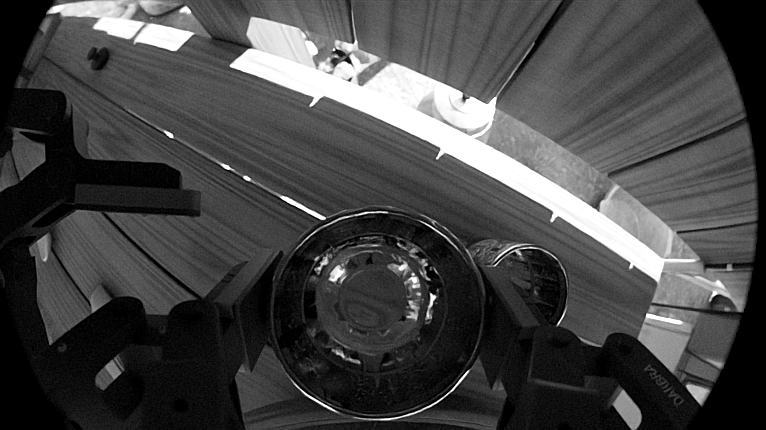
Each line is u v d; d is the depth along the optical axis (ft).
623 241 0.974
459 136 1.039
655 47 0.332
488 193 1.014
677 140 0.477
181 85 1.106
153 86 1.115
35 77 1.253
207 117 1.080
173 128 1.082
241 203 1.030
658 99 0.432
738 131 0.263
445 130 1.043
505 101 0.830
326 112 1.063
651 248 3.245
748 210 0.353
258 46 1.144
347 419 0.537
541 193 1.008
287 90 1.079
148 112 1.099
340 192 1.028
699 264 0.789
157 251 1.020
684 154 0.489
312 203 1.027
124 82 1.132
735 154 0.313
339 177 1.034
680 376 0.749
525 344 0.202
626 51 0.398
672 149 0.530
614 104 0.553
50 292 1.015
